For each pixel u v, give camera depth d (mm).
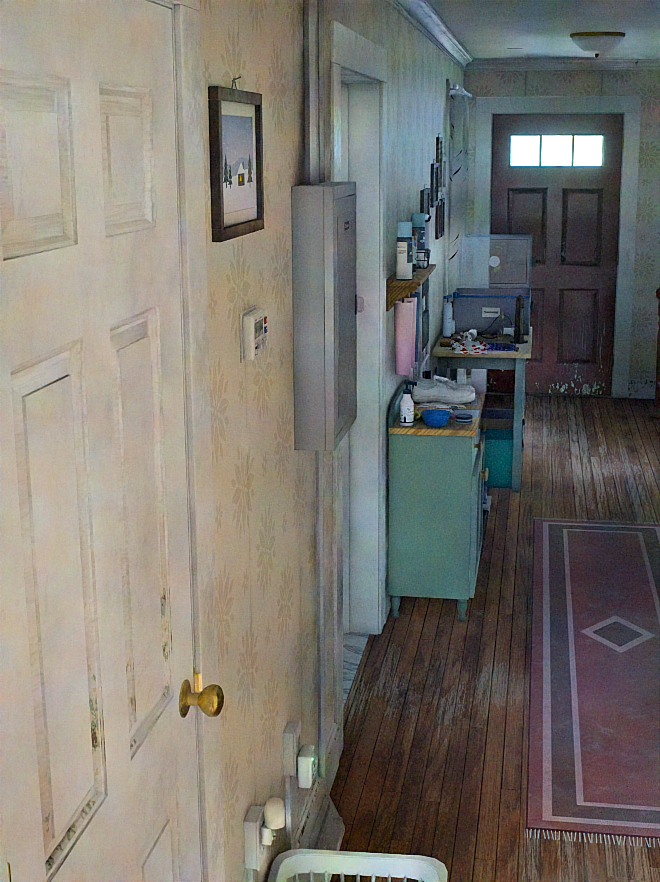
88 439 1582
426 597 5113
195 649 2118
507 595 5128
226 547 2324
